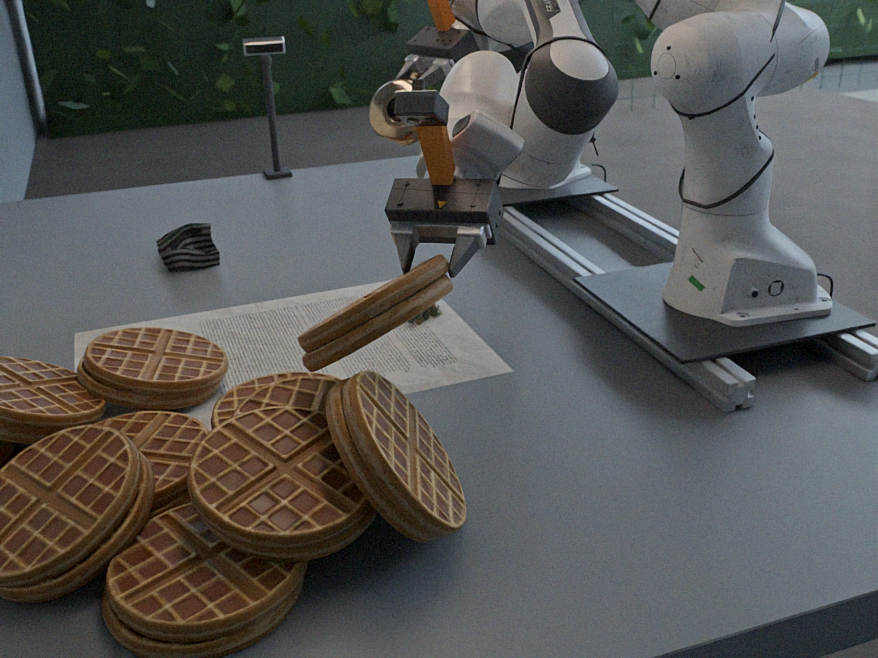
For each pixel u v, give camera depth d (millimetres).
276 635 746
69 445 871
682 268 1201
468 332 1274
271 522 760
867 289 3508
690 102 1057
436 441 915
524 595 780
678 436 1006
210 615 719
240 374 1178
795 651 784
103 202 1937
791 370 1140
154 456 940
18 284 1504
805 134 5892
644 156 5502
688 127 1113
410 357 1208
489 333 1270
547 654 717
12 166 4818
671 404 1072
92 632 756
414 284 840
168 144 6220
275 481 801
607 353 1201
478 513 889
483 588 790
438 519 779
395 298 832
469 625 749
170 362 1105
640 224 1567
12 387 1010
